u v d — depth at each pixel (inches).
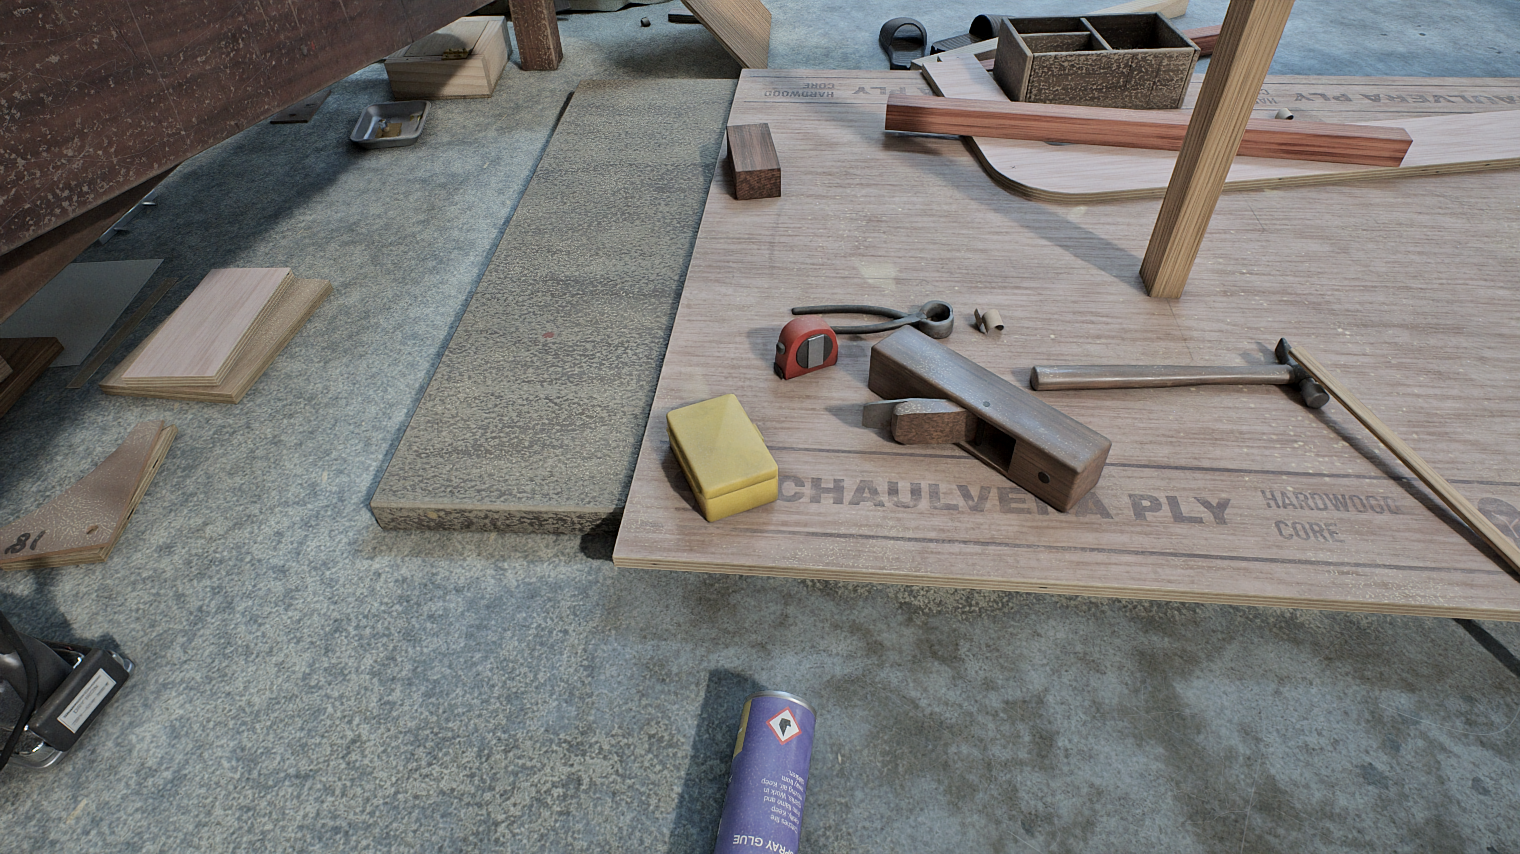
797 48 77.27
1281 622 33.22
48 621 34.58
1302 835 27.53
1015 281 45.73
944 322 41.79
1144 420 37.83
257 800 29.13
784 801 26.39
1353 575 31.64
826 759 29.71
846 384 40.03
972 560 32.54
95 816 28.87
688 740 30.32
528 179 60.59
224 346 45.13
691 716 30.97
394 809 28.80
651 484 35.74
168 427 42.06
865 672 32.09
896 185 53.54
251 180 61.44
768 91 64.33
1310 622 33.19
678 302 46.26
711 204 52.37
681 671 32.29
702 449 34.38
